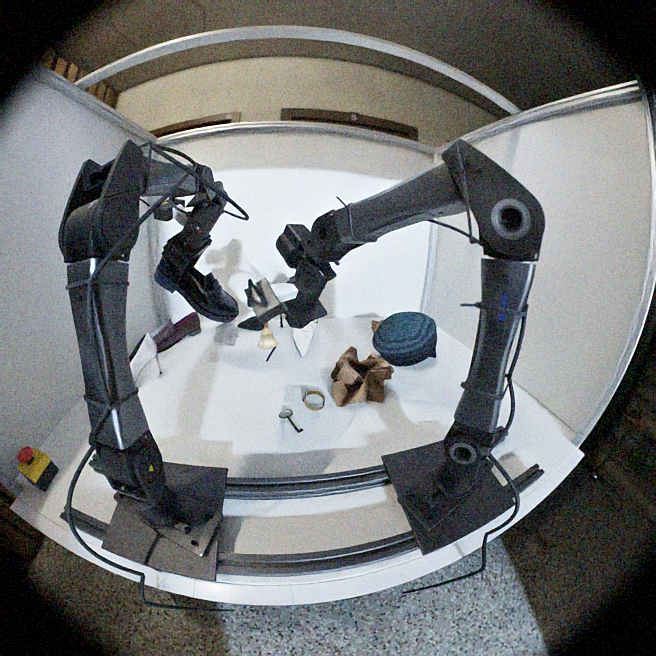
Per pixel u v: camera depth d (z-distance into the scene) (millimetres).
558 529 447
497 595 299
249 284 330
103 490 193
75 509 117
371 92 937
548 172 348
